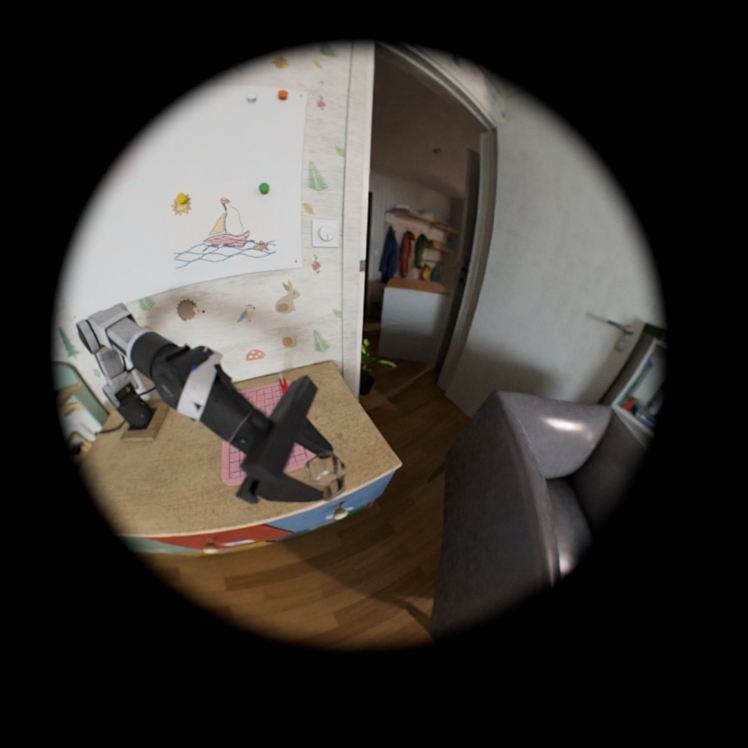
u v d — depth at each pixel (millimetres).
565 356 533
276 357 554
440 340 1536
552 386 605
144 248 207
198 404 131
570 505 201
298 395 174
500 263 757
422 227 2708
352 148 320
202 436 313
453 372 1317
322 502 244
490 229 771
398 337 1749
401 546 487
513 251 666
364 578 364
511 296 754
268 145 237
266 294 448
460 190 2062
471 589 122
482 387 1035
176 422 322
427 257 3092
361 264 540
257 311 457
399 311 1614
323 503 246
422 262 3096
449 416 1184
